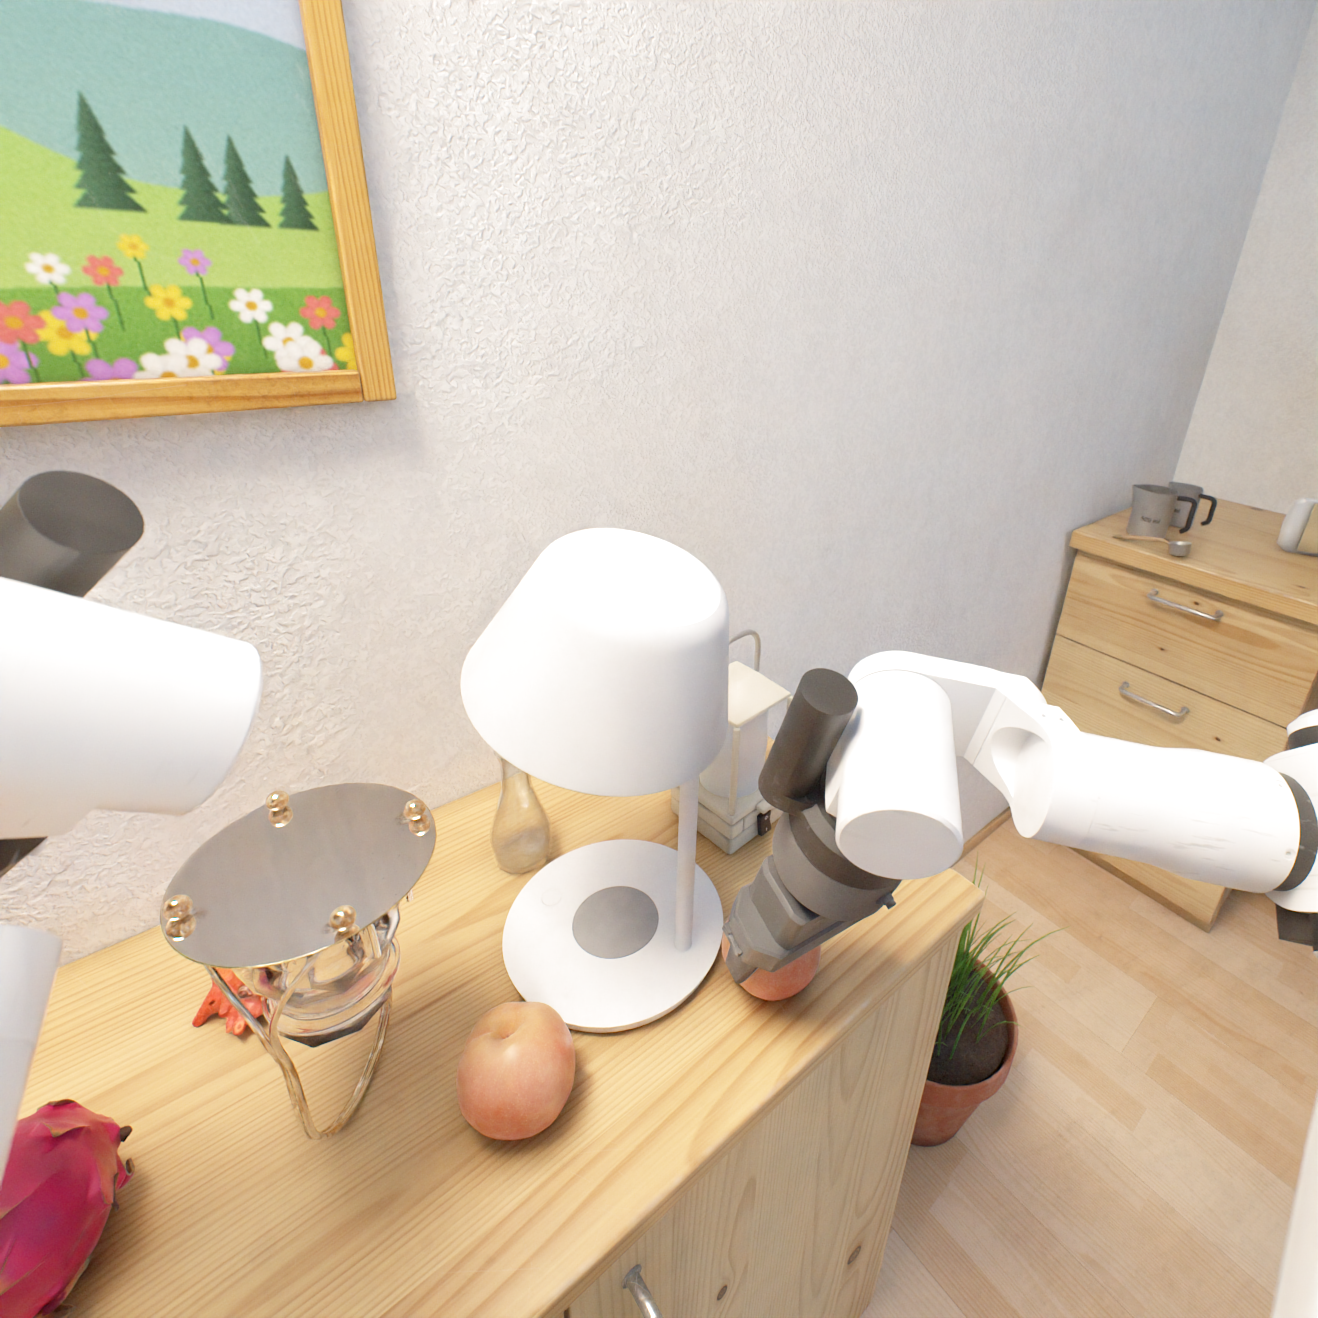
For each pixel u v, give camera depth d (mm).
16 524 226
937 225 988
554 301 664
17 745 204
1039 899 1769
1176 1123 1311
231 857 424
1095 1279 1098
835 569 1096
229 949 368
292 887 409
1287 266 1728
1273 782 384
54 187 425
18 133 409
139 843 584
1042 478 1467
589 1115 494
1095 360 1449
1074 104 1108
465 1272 415
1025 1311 1060
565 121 618
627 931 612
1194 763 391
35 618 211
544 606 439
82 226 437
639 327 732
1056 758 385
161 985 562
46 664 208
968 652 1508
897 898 680
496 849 709
